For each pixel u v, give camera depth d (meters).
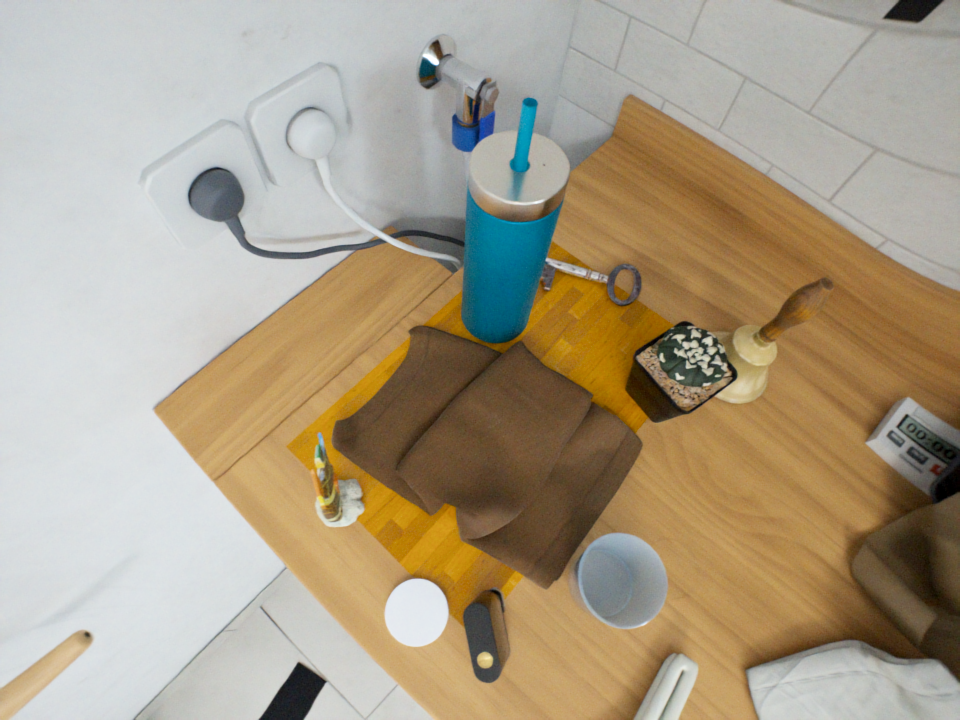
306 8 0.336
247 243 0.410
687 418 0.496
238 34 0.312
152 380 0.457
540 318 0.539
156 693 1.027
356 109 0.441
